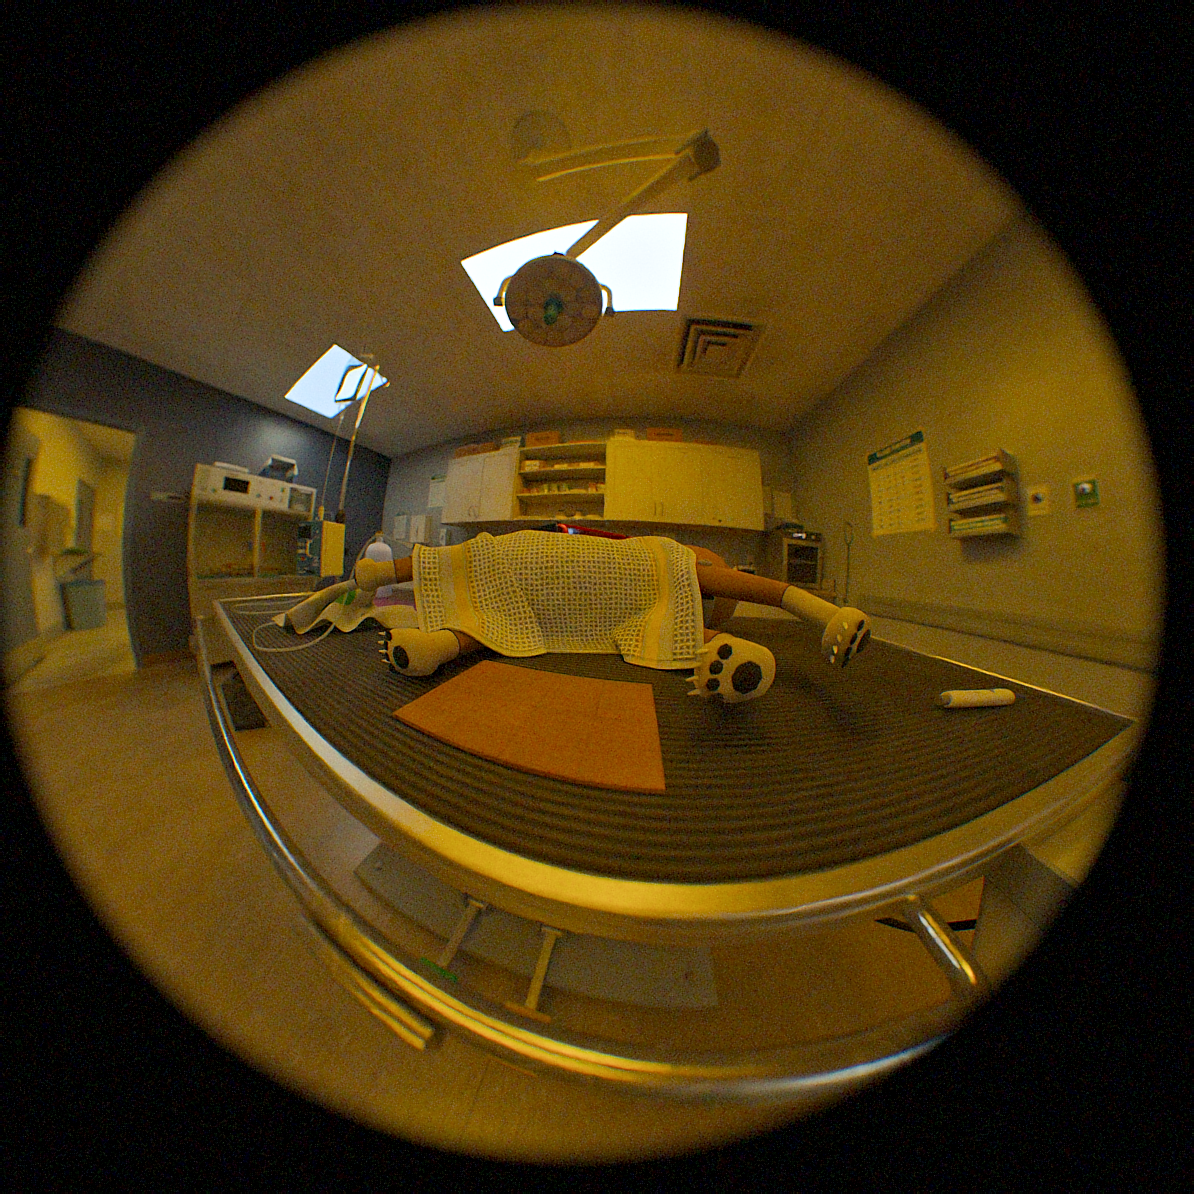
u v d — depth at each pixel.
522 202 0.372
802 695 0.167
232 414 0.842
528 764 0.108
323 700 0.119
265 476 1.124
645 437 2.235
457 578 0.314
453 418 2.252
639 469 1.966
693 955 0.181
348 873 0.280
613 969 0.175
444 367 1.446
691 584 0.271
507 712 0.157
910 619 0.688
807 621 0.179
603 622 0.353
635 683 0.216
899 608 0.771
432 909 0.261
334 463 2.124
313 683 0.134
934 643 0.532
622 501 2.012
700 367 1.373
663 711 0.172
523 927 0.265
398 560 0.275
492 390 1.845
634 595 0.340
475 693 0.178
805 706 0.148
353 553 2.638
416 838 0.052
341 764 0.071
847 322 0.564
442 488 2.782
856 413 0.943
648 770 0.105
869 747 0.081
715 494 1.828
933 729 0.066
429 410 2.025
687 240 0.494
